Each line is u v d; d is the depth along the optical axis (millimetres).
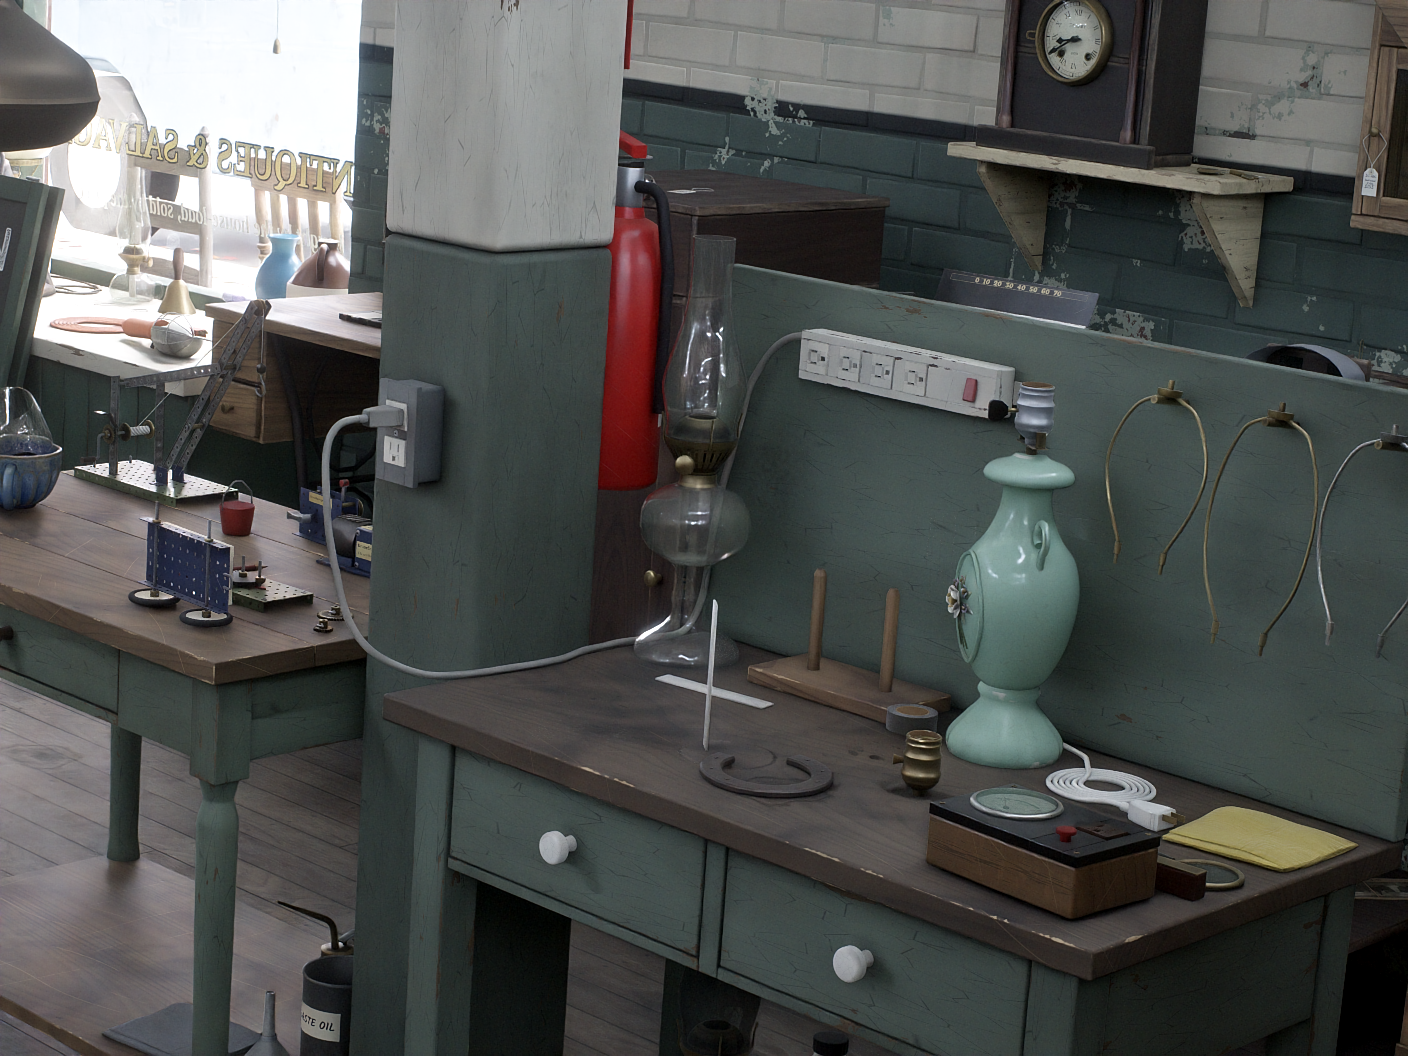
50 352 6258
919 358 3028
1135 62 4525
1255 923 2647
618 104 3121
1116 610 2930
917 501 3093
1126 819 2756
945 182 5063
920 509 3092
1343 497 2734
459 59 3038
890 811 2731
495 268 3043
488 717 2943
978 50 4980
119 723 3351
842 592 3181
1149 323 4802
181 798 5091
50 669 3437
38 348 6287
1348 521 2734
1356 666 2745
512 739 2875
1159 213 4763
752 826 2661
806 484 3200
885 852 2614
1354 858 2691
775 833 2645
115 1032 3551
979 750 2894
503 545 3128
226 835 3240
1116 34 4558
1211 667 2858
